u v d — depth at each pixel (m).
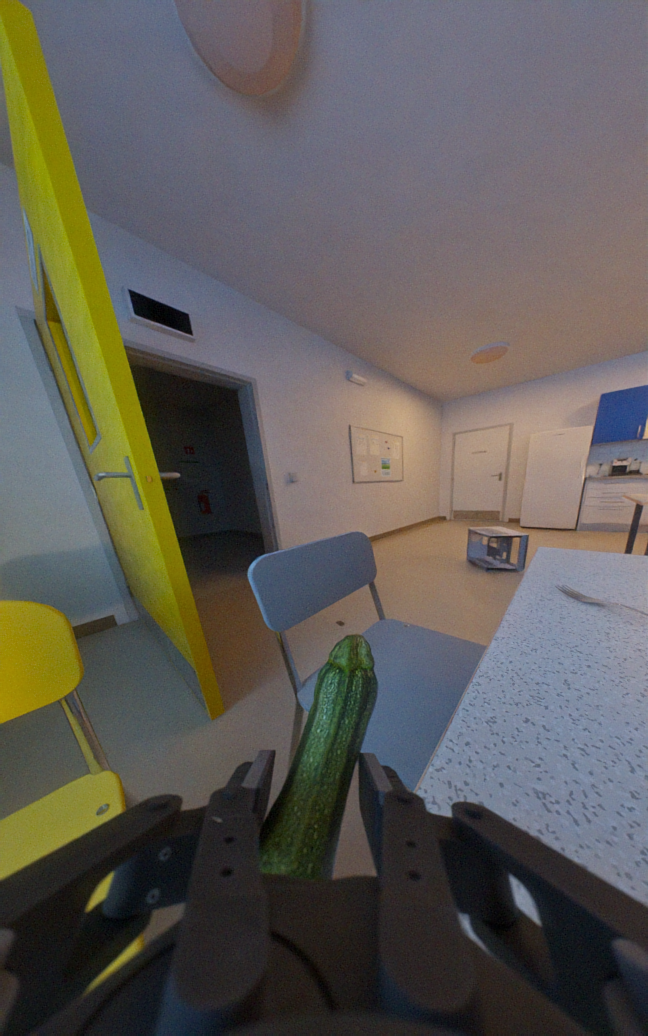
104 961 0.052
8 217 1.094
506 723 0.186
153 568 0.827
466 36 0.824
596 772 0.153
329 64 0.864
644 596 0.364
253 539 4.150
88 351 0.633
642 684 0.214
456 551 2.767
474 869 0.065
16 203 1.105
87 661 1.215
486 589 1.766
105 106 0.929
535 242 1.562
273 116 0.976
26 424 1.199
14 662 0.328
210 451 4.494
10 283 1.119
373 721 0.430
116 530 1.232
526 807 0.138
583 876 0.054
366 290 1.869
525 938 0.057
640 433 3.046
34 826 0.315
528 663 0.245
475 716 0.193
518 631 0.297
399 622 0.734
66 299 0.644
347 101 0.949
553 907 0.051
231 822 0.061
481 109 0.989
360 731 0.115
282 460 2.267
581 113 1.015
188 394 3.593
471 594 1.701
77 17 0.755
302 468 2.444
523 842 0.063
